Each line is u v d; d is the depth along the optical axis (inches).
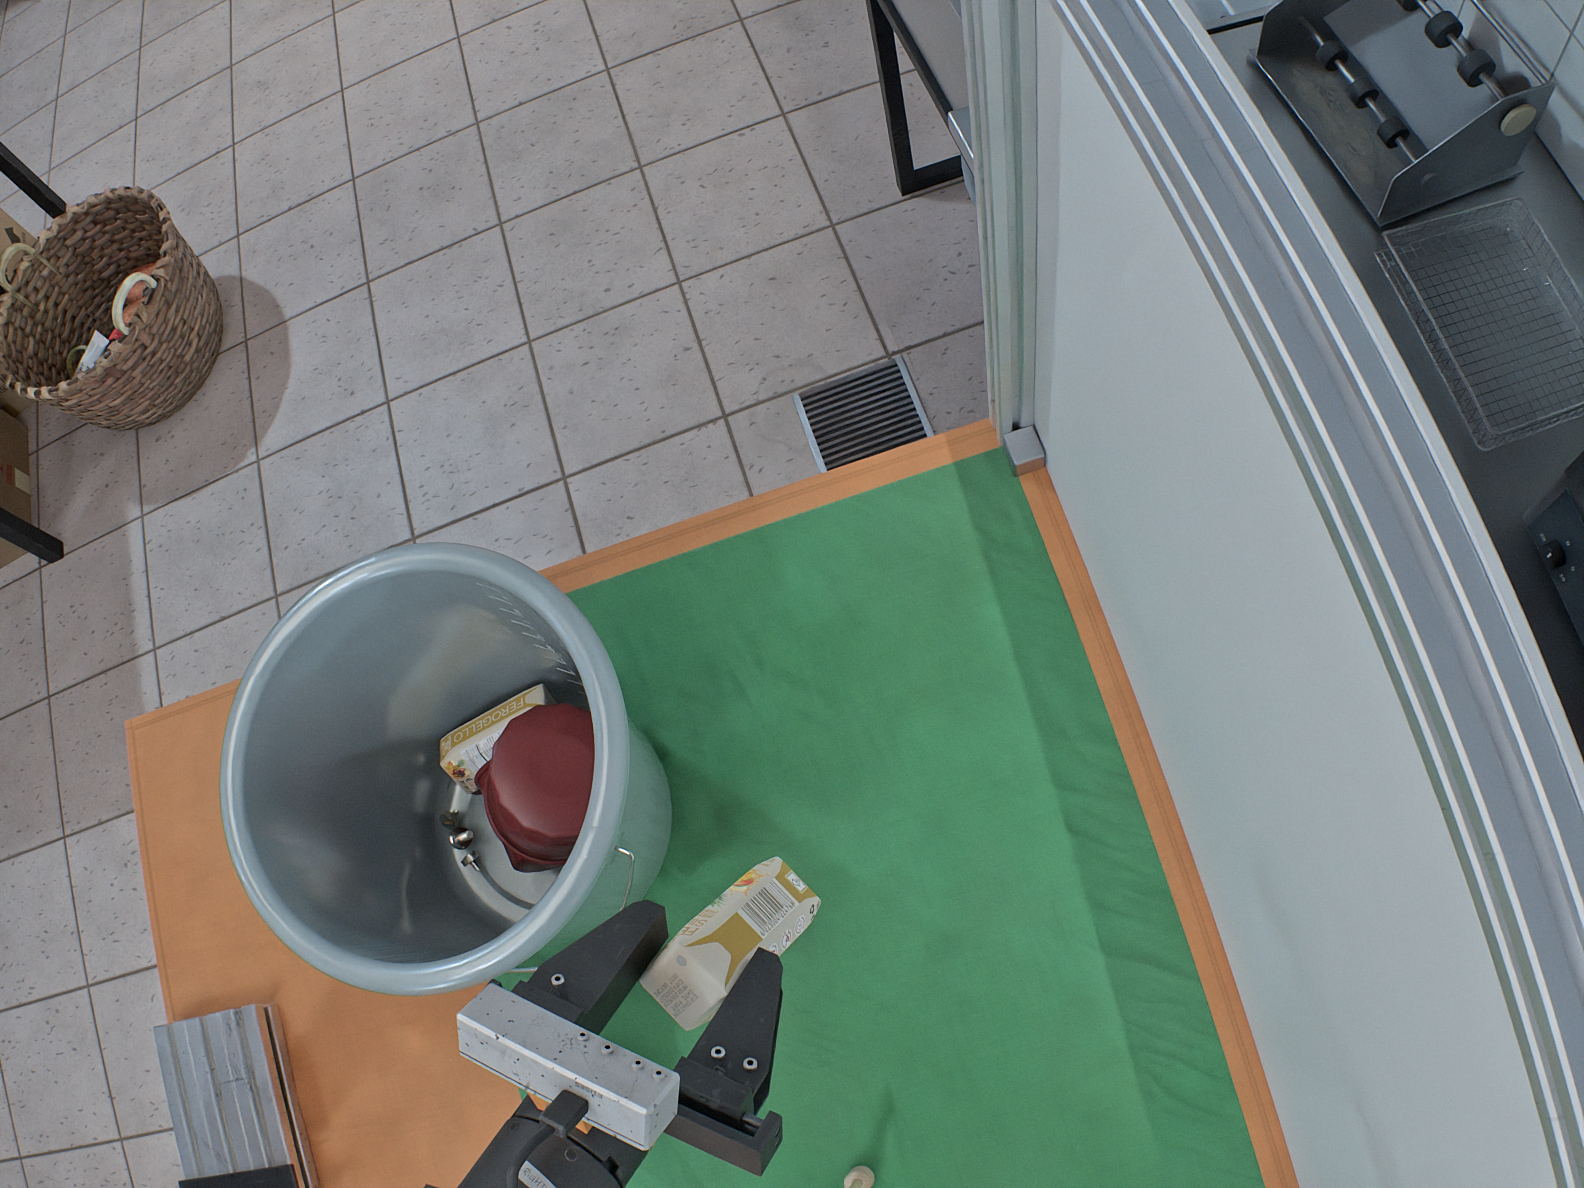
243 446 88.34
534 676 37.45
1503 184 41.86
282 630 29.93
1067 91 21.63
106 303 92.73
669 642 39.54
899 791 36.86
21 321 84.87
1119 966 34.14
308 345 90.28
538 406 84.73
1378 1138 21.81
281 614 83.03
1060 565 38.30
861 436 79.89
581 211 89.72
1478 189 41.95
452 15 100.10
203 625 83.95
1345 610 16.86
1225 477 20.75
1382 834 17.80
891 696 37.83
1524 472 38.26
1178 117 14.41
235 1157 34.89
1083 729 36.54
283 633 29.92
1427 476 12.46
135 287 90.63
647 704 39.00
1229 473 20.44
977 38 22.03
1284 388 13.83
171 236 80.92
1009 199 27.50
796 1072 34.64
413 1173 35.25
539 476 82.92
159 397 85.75
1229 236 13.76
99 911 78.15
